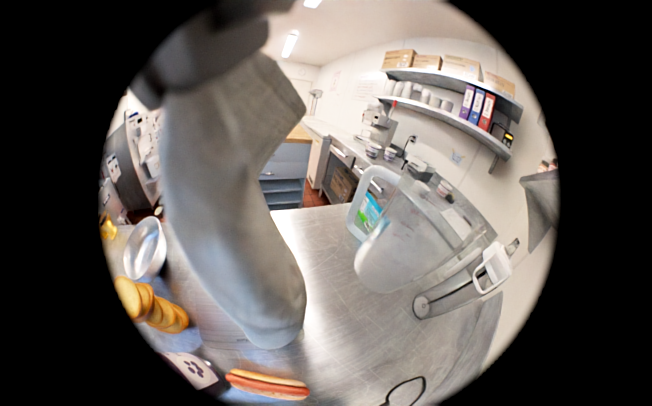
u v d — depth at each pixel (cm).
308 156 100.2
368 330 16.7
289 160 96.7
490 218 50.0
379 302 21.8
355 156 99.7
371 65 129.3
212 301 12.7
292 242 29.7
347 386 6.3
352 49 139.3
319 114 323.3
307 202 176.5
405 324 17.3
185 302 9.8
